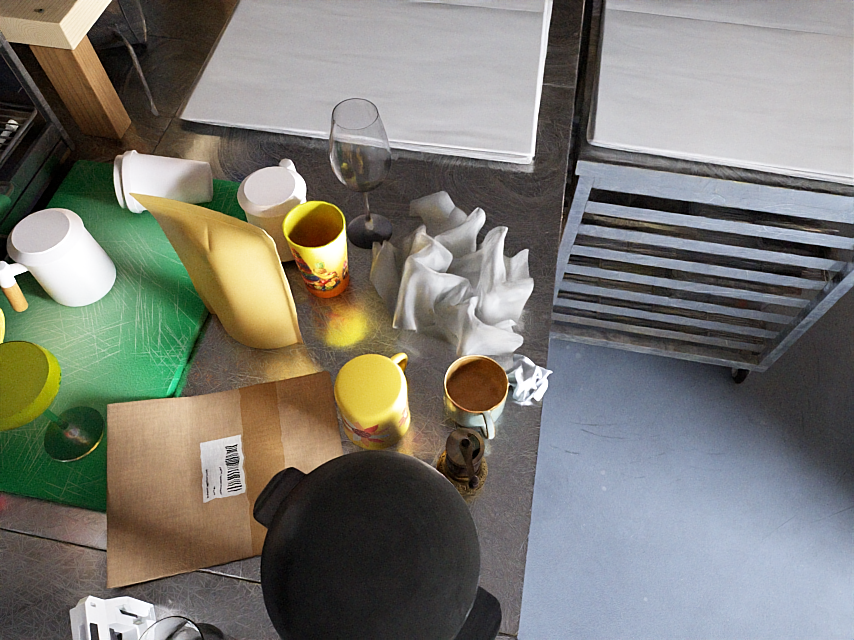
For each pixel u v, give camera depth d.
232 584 0.702
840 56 1.325
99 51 1.188
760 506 1.638
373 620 0.471
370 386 0.717
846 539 1.595
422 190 1.006
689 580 1.545
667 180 1.194
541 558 1.572
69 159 1.042
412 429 0.796
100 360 0.827
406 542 0.499
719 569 1.558
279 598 0.485
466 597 0.488
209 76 1.126
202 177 0.921
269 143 1.061
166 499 0.740
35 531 0.731
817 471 1.686
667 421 1.760
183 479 0.756
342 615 0.473
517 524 0.736
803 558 1.571
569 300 1.651
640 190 1.275
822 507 1.637
